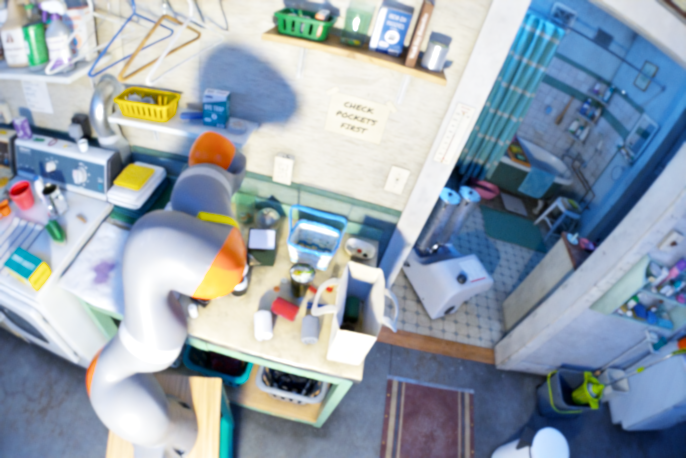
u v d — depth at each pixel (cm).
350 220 145.4
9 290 94.7
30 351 150.7
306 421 167.0
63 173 121.9
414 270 247.4
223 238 58.7
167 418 67.6
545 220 366.0
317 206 142.4
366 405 187.4
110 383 60.4
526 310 225.1
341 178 130.5
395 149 118.0
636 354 194.5
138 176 119.4
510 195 381.7
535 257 314.4
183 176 68.7
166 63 102.7
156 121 106.3
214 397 104.8
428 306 237.2
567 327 179.4
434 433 182.3
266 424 167.8
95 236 116.0
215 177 70.1
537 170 317.6
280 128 118.2
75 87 110.7
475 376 214.0
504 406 202.0
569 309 164.4
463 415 193.0
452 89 98.7
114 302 101.0
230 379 143.9
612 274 140.4
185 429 87.8
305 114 113.0
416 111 106.4
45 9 68.1
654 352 174.2
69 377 150.9
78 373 154.3
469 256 237.3
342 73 100.7
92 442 133.5
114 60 102.0
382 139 115.9
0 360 139.2
